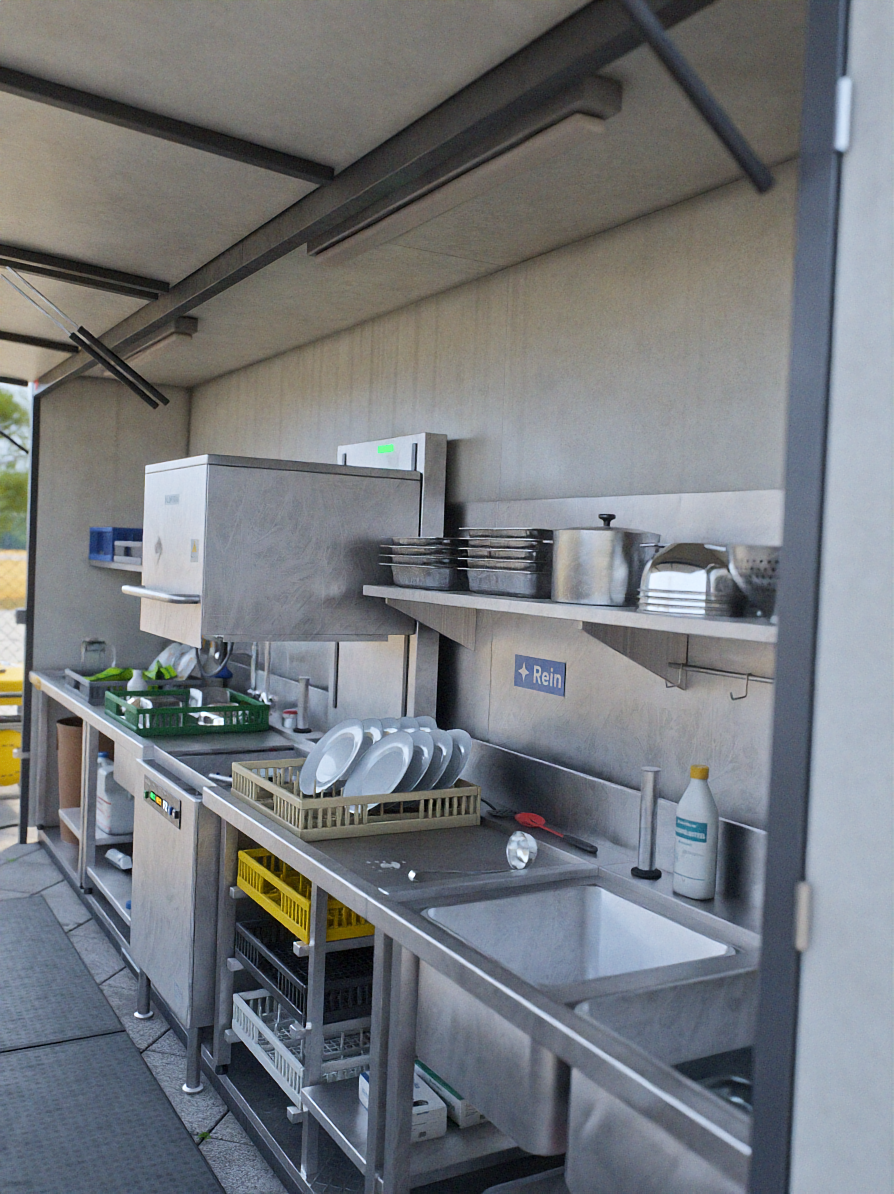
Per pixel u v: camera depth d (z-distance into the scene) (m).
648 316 2.670
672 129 2.151
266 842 2.644
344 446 3.898
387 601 3.179
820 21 1.193
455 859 2.522
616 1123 1.607
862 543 1.141
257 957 2.912
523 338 3.144
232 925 3.084
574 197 2.577
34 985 3.844
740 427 2.396
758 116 2.072
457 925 2.199
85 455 5.701
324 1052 2.921
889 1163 1.097
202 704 4.374
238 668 4.897
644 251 2.688
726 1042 1.887
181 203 2.579
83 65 1.907
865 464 1.140
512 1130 1.842
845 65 1.173
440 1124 2.391
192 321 4.108
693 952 2.096
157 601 3.455
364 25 1.673
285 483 3.168
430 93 1.879
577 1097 1.689
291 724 4.162
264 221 2.648
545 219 2.753
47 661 5.656
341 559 3.265
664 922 2.168
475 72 1.787
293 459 4.646
